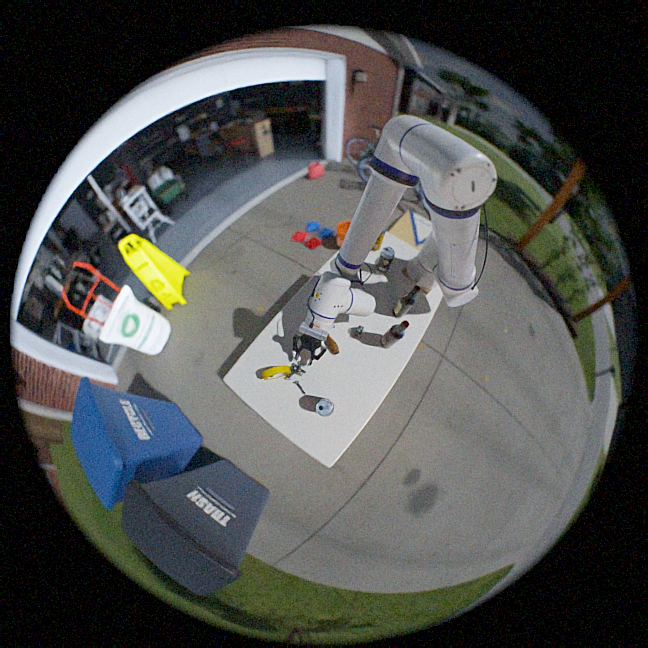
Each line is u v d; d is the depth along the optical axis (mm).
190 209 2305
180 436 1070
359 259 639
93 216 2360
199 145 2721
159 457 744
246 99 2591
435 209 307
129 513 280
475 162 143
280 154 2842
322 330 633
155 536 266
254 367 815
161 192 2162
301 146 2995
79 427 378
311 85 1970
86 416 415
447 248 421
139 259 1087
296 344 765
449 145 151
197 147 2845
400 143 229
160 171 2104
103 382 1239
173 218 2272
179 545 281
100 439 394
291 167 2577
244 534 576
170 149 3208
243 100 2703
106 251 2276
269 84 1995
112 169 1798
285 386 792
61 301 900
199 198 2400
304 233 1961
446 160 166
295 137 3305
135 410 824
